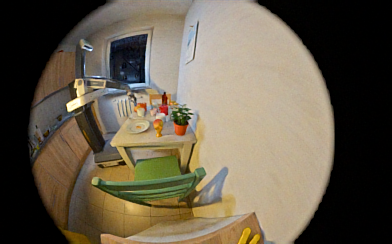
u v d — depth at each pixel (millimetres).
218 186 311
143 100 1372
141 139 505
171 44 820
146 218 577
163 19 423
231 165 247
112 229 324
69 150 491
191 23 337
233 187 223
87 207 356
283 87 62
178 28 607
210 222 215
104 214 427
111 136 1540
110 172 909
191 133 611
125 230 386
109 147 972
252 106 158
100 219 345
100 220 334
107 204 548
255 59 98
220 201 279
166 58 979
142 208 660
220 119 306
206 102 406
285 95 64
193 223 284
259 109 139
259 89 125
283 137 84
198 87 485
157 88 1291
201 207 468
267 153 123
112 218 438
